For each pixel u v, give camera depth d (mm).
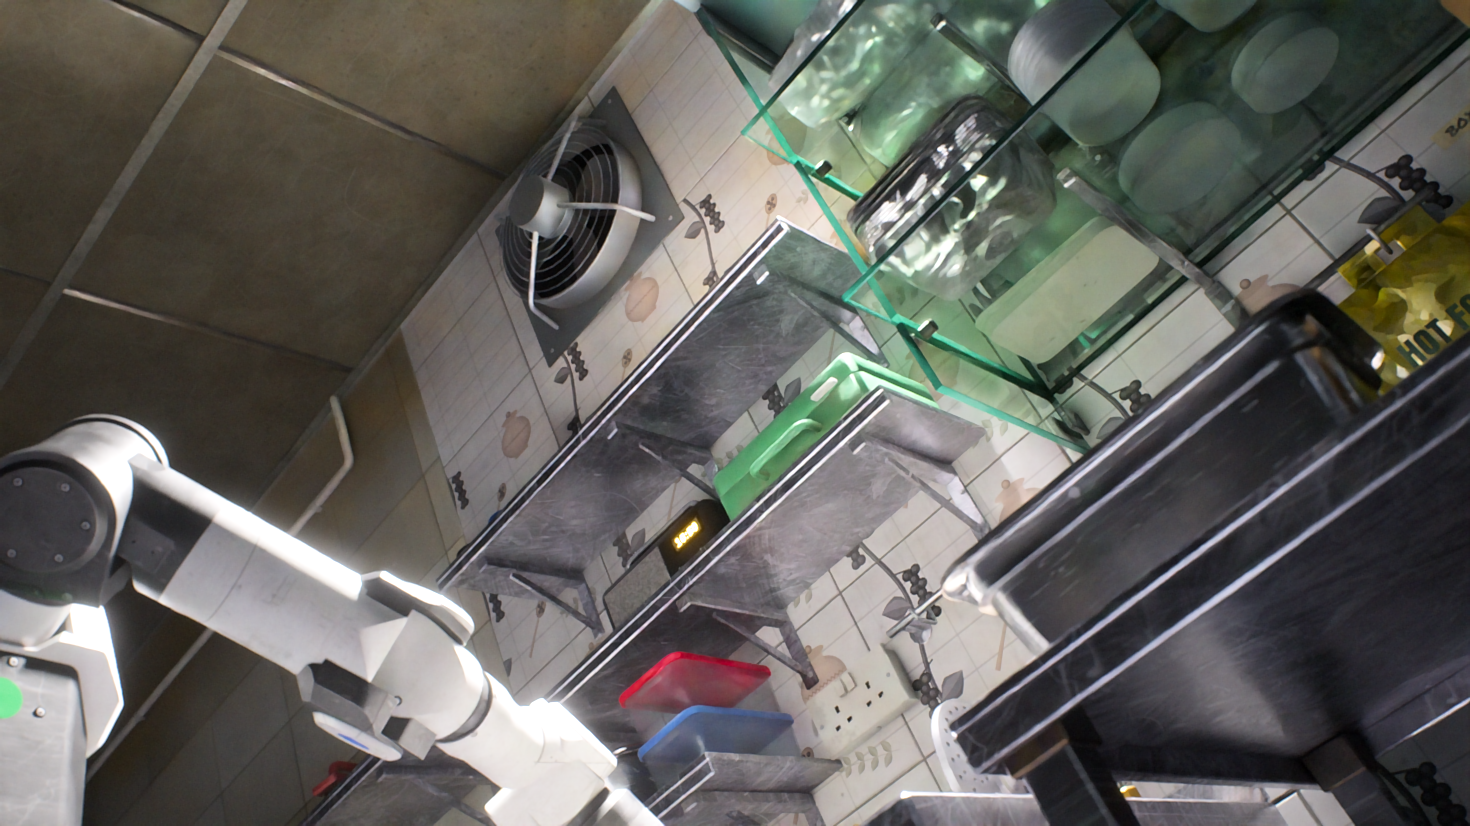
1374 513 801
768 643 1771
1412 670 1155
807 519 1678
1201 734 1050
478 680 1057
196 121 2219
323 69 2234
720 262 2113
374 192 2472
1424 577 947
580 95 2477
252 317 2596
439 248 2643
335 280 2601
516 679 2227
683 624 1770
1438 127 1384
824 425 1587
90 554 874
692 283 2149
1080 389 1609
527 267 2439
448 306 2647
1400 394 688
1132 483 832
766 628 1868
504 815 1195
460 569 2001
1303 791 1325
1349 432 702
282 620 951
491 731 1069
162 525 925
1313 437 767
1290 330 782
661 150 2286
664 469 2027
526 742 1123
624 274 2267
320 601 962
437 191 2530
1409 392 686
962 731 824
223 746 2867
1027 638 870
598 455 1934
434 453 2558
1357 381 802
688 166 2225
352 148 2379
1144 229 1377
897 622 1650
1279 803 1339
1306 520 707
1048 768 798
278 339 2667
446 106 2385
